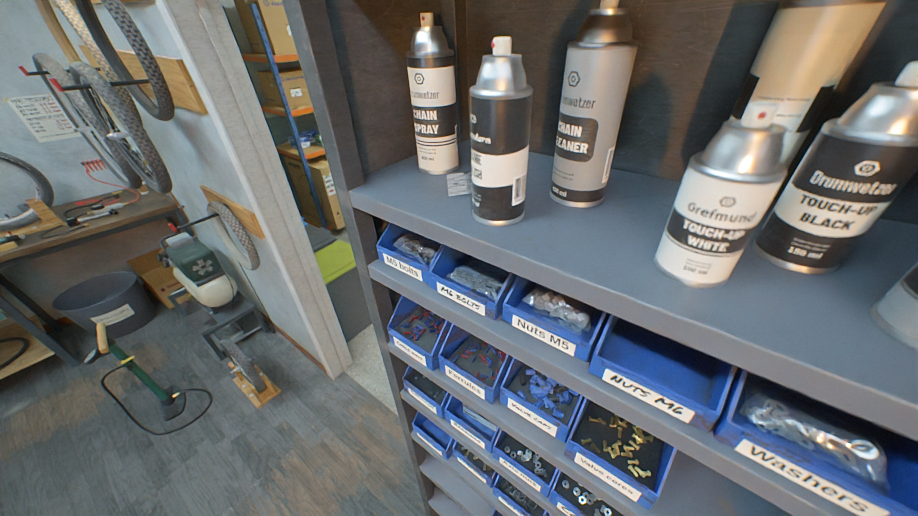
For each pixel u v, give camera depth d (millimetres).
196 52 1175
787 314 241
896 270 277
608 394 326
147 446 1942
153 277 2686
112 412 2121
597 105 318
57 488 1796
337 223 3626
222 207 1672
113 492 1766
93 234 2252
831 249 262
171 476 1810
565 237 331
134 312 2616
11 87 2210
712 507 398
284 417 2046
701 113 385
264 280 2122
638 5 373
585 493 507
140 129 1271
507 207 339
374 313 575
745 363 229
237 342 2538
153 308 2796
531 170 474
